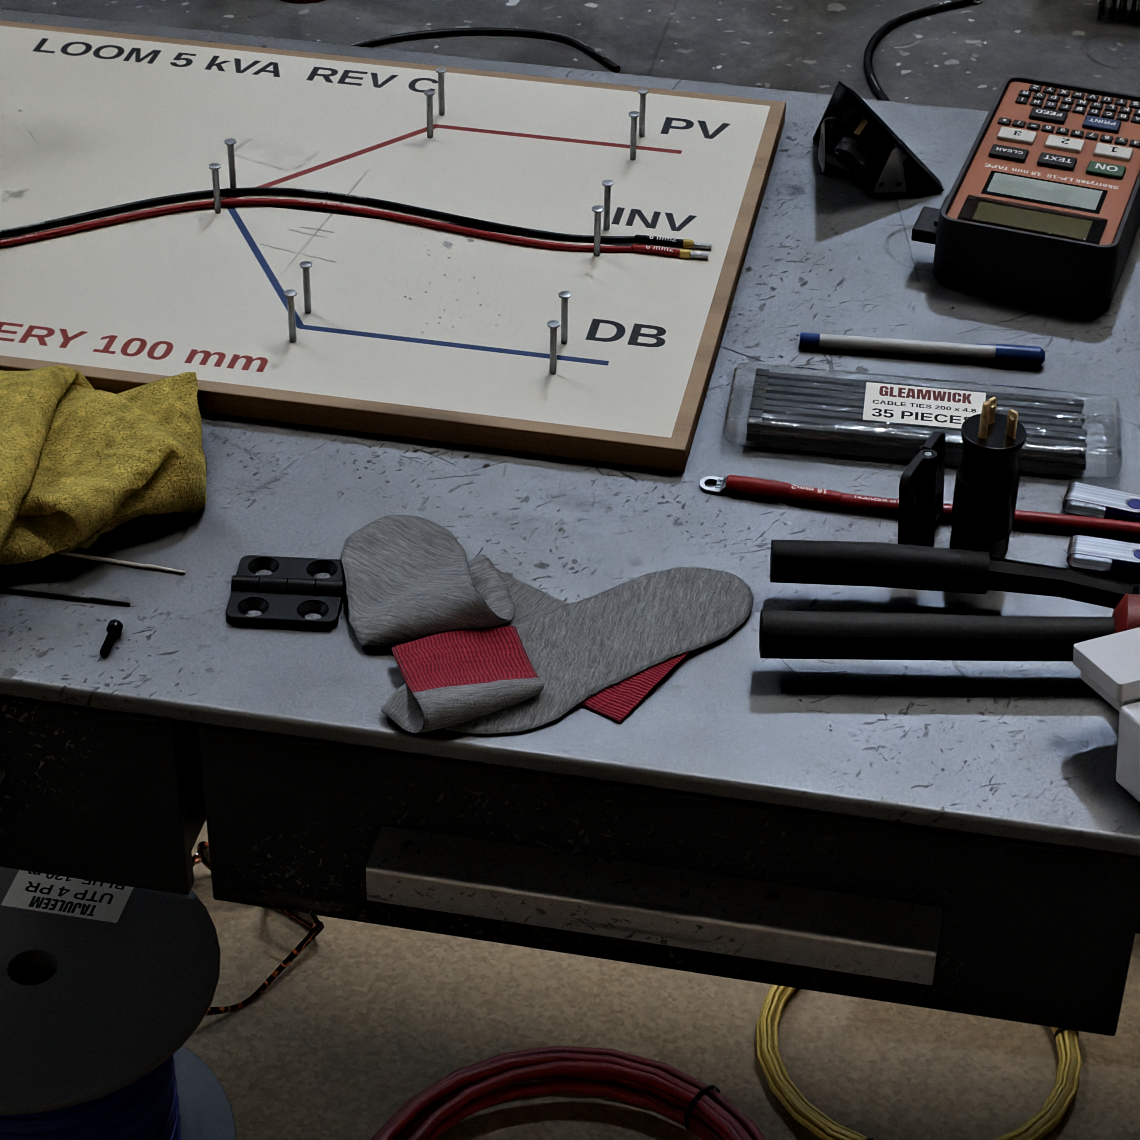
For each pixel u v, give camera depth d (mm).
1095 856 1368
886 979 1447
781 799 1346
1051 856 1373
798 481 1555
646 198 1782
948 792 1343
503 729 1373
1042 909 1396
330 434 1586
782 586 1475
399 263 1711
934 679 1413
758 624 1448
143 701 1393
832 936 1391
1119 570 1482
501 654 1413
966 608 1462
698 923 1402
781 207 1808
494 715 1381
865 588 1475
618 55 3984
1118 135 1801
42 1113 1921
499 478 1553
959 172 1851
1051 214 1714
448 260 1715
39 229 1737
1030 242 1691
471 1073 2102
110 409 1533
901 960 1389
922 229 1726
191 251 1720
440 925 1489
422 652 1407
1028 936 1409
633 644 1424
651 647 1422
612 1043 2180
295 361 1619
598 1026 2195
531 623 1439
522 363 1620
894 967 1393
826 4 4132
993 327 1691
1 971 1958
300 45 1990
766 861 1414
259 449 1573
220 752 1444
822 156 1842
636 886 1418
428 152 1829
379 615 1430
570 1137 2101
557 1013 2205
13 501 1450
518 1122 2112
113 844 1502
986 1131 2112
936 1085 2149
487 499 1536
